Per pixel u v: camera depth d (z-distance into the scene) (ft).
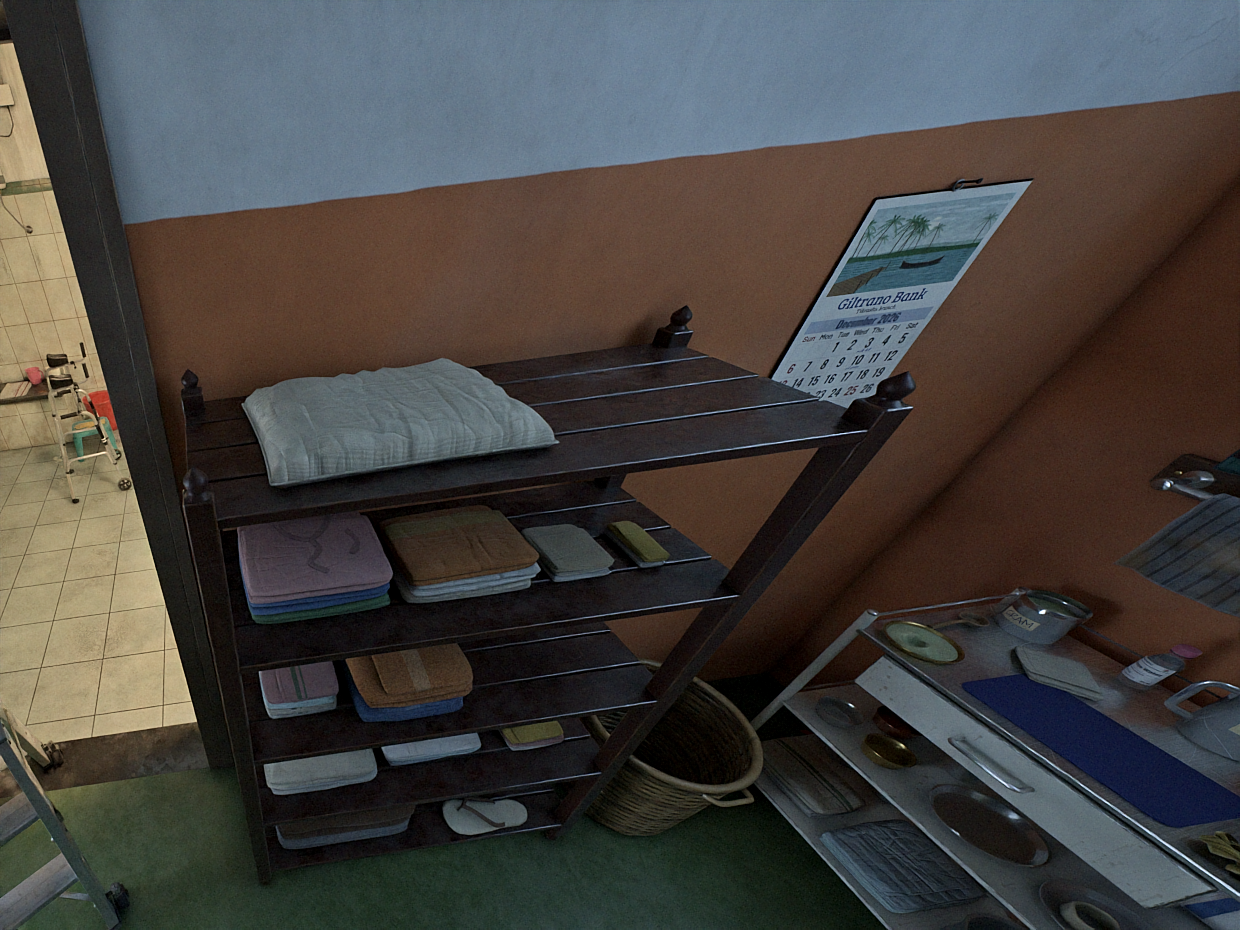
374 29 2.234
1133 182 3.001
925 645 3.815
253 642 2.940
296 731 3.644
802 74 2.501
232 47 2.221
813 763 4.994
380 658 3.543
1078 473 3.782
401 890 5.044
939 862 4.314
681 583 2.995
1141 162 2.935
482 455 2.336
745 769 4.501
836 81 2.534
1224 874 2.658
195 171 2.484
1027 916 3.356
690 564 3.109
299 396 2.605
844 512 4.554
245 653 2.881
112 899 5.211
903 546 4.821
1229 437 3.201
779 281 3.148
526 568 2.997
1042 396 3.898
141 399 3.147
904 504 4.573
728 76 2.474
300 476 2.242
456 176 2.615
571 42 2.332
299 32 2.214
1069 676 3.519
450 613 2.976
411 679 3.423
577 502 3.698
